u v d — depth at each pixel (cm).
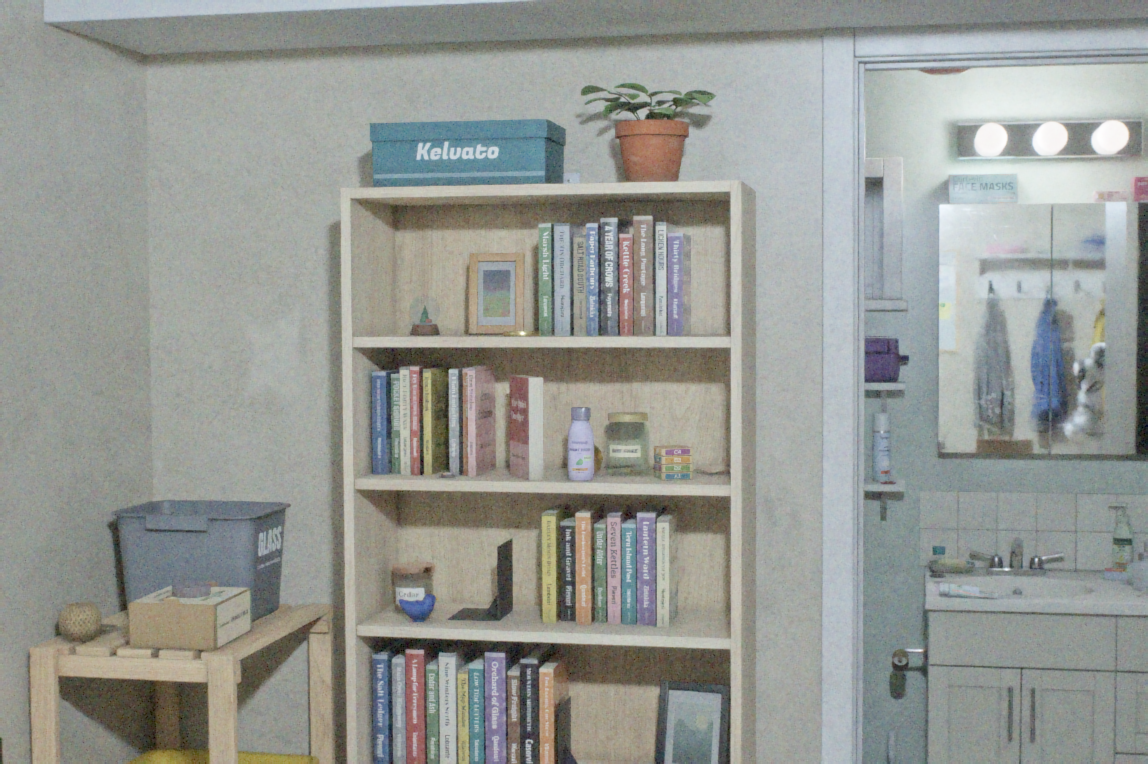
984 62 299.2
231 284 326.6
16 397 281.0
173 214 328.4
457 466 298.9
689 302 299.0
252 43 314.7
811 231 303.9
